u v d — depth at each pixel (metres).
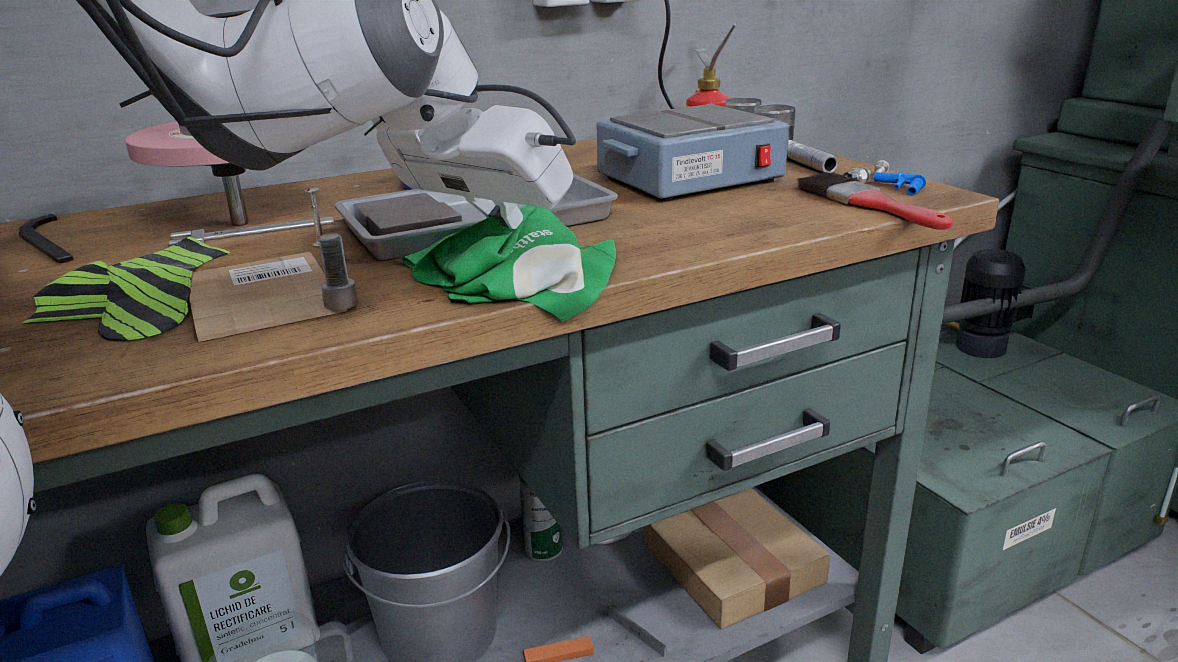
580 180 1.043
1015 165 1.962
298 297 0.783
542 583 1.365
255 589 1.168
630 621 1.258
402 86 0.551
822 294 0.977
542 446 0.978
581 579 1.371
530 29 1.307
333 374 0.700
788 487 1.687
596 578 1.372
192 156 0.887
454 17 1.247
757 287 0.926
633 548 1.437
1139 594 1.574
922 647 1.451
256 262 0.877
